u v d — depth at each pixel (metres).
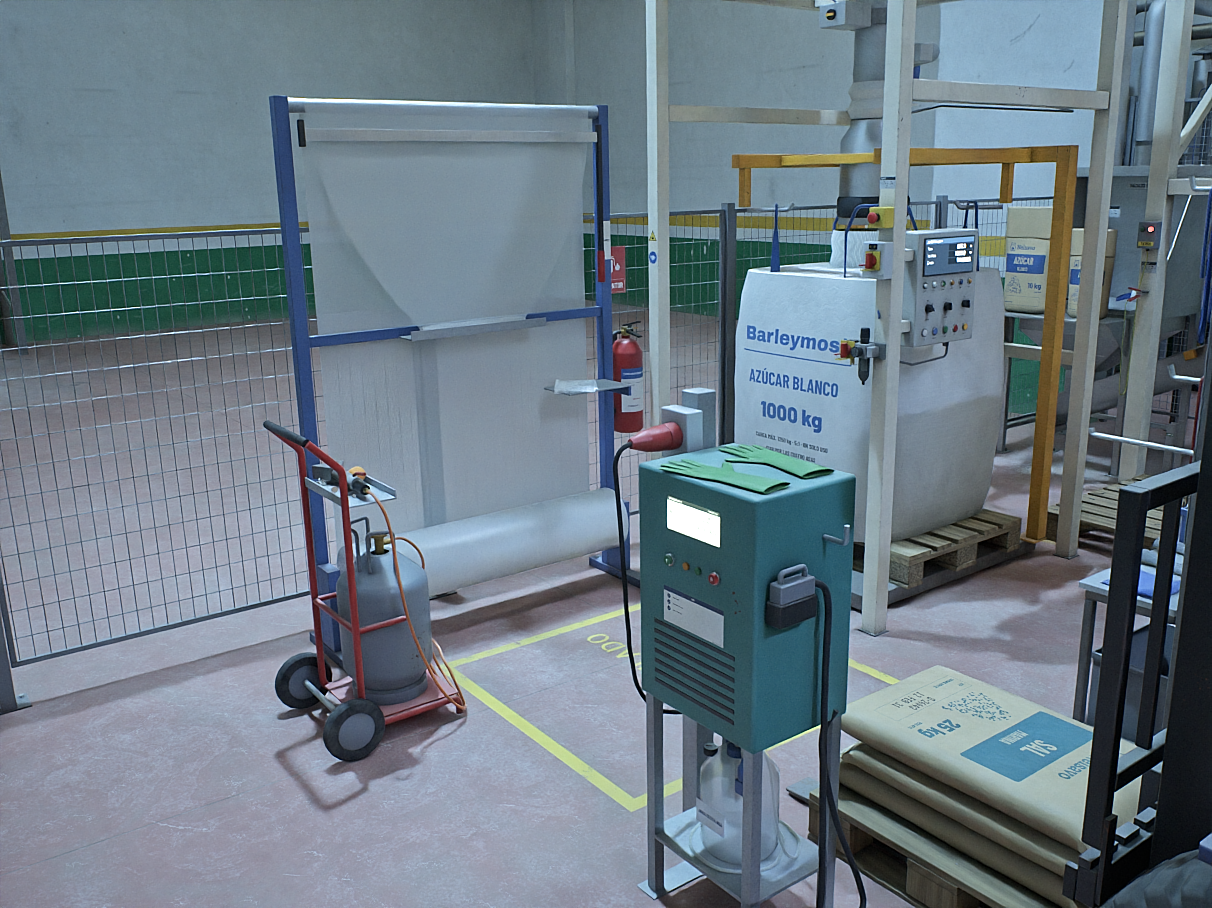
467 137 3.992
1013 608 4.371
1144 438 5.837
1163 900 1.711
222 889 2.711
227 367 10.721
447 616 4.412
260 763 3.307
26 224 12.660
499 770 3.243
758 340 4.730
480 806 3.056
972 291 4.082
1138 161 6.473
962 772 2.513
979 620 4.261
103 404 8.980
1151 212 5.552
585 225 15.885
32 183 12.615
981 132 7.790
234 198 14.040
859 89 4.497
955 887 2.479
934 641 4.078
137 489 6.387
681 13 13.460
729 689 2.273
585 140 4.304
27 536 5.548
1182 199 6.426
